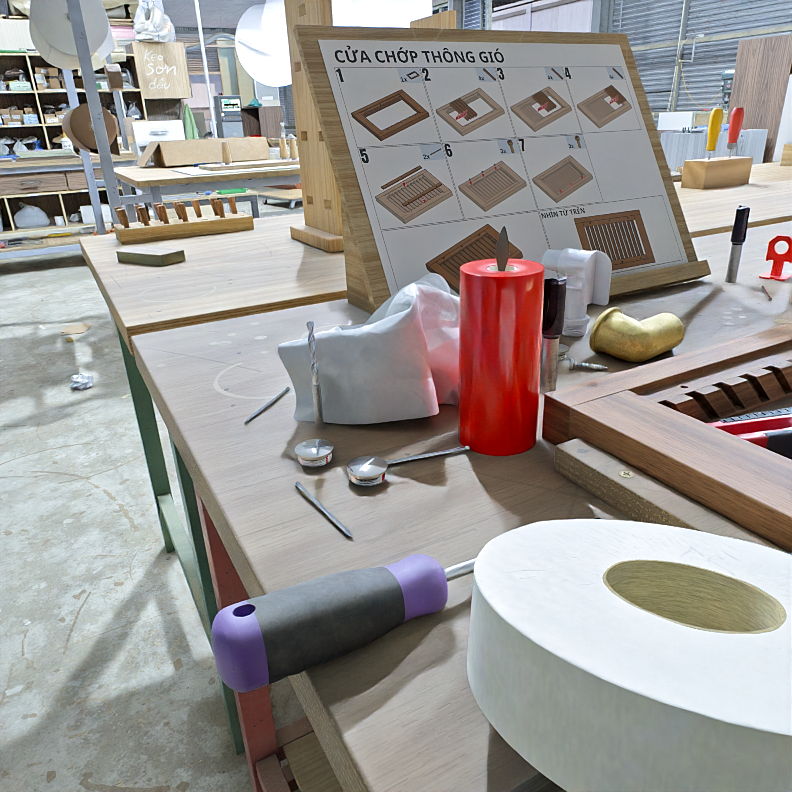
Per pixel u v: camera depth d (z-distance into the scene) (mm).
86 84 2280
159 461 1506
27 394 2605
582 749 167
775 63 5524
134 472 1981
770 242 800
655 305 718
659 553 249
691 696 155
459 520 352
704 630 189
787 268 853
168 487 1539
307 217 1194
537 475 393
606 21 11250
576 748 168
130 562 1571
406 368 443
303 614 248
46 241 4975
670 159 5592
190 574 1258
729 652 177
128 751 1094
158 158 3212
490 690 197
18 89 6527
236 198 5307
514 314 379
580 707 166
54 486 1921
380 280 623
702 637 185
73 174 4728
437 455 418
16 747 1110
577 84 777
